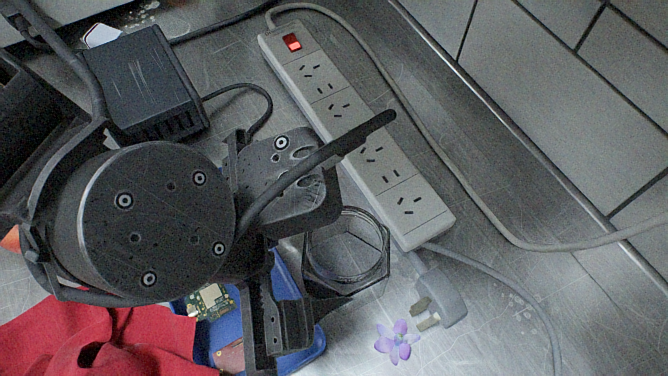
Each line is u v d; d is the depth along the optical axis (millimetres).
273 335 266
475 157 475
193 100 444
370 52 537
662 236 333
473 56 428
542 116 384
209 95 492
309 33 518
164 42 476
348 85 482
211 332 389
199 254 183
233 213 195
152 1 586
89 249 155
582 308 400
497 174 465
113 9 580
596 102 330
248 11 569
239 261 268
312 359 370
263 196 198
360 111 465
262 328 278
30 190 172
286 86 507
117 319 386
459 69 453
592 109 336
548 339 388
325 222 229
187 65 535
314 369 377
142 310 398
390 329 392
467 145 482
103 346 350
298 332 269
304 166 195
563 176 395
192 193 182
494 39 393
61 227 167
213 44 551
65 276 192
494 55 402
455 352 383
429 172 466
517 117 413
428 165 470
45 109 202
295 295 402
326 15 574
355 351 383
